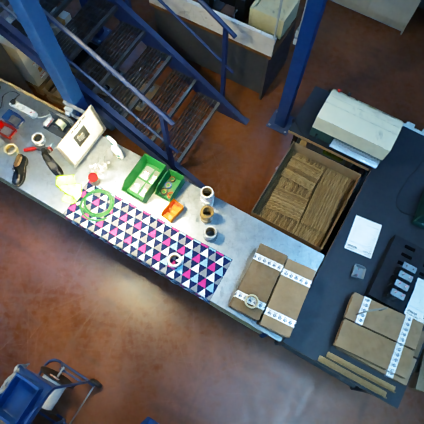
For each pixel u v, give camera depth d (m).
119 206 3.284
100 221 3.242
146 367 3.692
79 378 3.665
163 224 3.229
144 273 3.979
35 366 3.701
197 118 4.349
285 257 2.979
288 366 3.684
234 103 4.625
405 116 4.550
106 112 3.996
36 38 2.594
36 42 2.645
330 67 4.779
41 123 3.549
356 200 3.285
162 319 3.831
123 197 3.311
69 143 3.174
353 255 3.133
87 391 3.628
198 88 4.405
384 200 3.282
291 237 3.358
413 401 3.570
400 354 2.770
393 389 2.807
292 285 2.911
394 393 2.801
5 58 3.731
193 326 3.808
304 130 3.505
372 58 4.821
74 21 3.858
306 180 3.518
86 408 3.581
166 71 4.779
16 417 2.784
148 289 3.927
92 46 4.780
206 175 4.328
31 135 3.510
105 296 3.908
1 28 3.604
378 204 3.271
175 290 3.921
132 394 3.618
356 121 3.207
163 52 4.175
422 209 3.094
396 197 3.290
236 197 4.240
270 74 4.400
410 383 3.602
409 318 2.851
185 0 3.876
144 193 3.302
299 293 2.891
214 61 4.460
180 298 3.895
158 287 3.932
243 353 3.725
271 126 4.507
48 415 3.562
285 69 4.774
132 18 3.965
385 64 4.791
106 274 3.980
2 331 3.807
